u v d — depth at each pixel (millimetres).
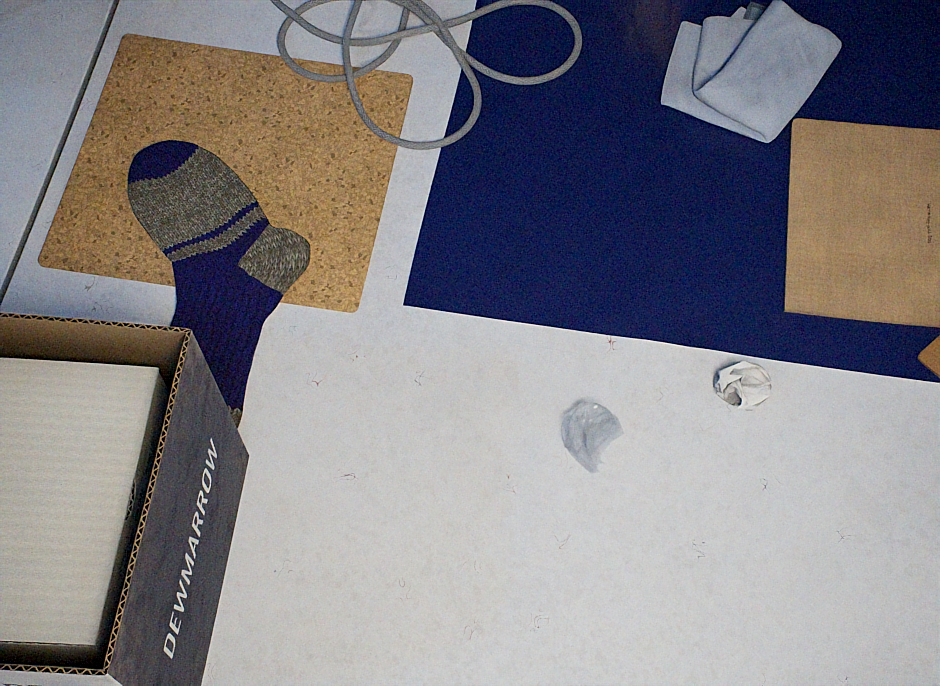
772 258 1119
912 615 972
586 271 1114
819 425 1045
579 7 1256
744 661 955
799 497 1016
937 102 1196
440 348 1081
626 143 1179
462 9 1257
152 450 856
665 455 1033
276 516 1011
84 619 776
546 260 1120
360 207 1145
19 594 784
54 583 787
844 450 1034
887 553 994
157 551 803
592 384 1063
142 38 1237
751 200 1147
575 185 1157
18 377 853
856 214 1135
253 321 1083
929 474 1024
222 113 1195
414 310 1098
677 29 1240
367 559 994
